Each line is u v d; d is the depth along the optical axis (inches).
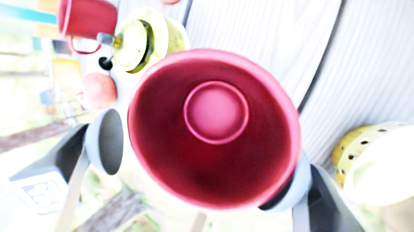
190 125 5.17
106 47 7.01
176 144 4.04
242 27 3.11
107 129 2.59
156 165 2.97
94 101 5.89
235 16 3.09
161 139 3.58
